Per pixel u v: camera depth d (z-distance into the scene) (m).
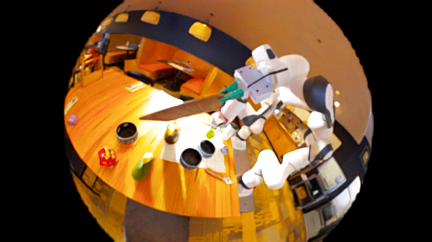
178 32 2.348
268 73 0.189
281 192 1.617
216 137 0.749
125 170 0.240
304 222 0.973
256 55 0.200
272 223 0.896
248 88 0.213
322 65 0.810
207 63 3.146
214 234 0.591
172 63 1.908
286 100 0.244
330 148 0.233
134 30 1.773
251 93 0.209
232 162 0.633
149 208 0.322
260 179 0.477
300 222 0.972
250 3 0.636
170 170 0.372
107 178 0.161
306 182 1.620
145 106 0.546
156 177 0.310
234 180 0.520
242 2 0.681
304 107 0.186
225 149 0.659
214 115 0.478
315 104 0.139
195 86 2.314
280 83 0.192
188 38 2.555
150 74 1.716
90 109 0.218
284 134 2.917
